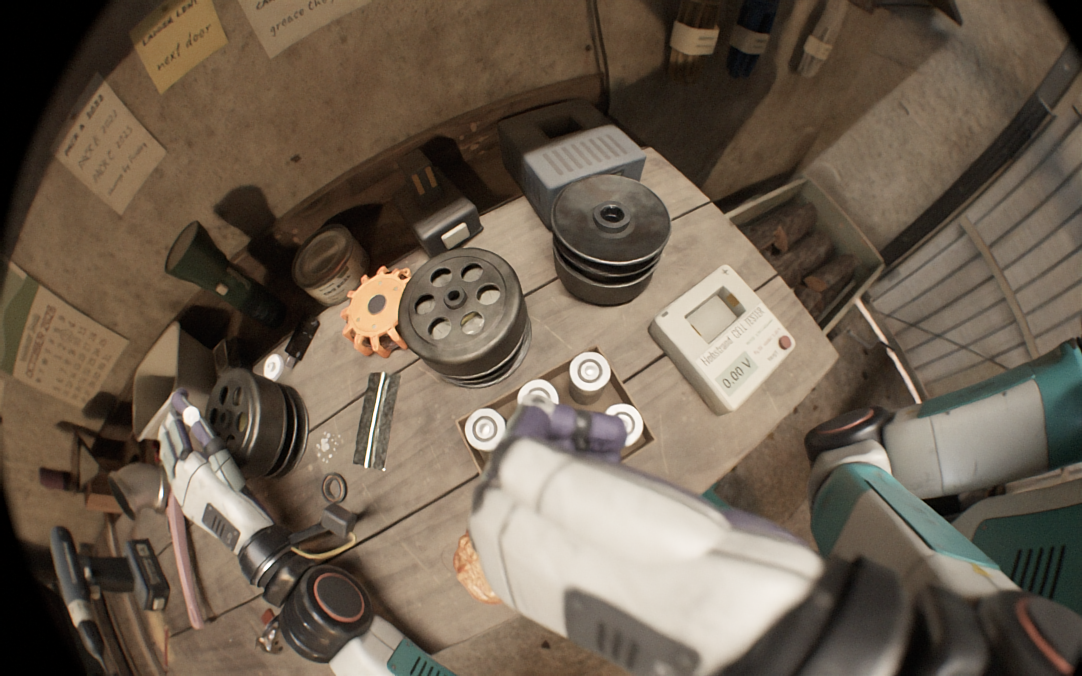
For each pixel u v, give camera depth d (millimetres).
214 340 327
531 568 81
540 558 79
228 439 223
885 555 84
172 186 164
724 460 302
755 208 1018
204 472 154
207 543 232
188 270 179
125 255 148
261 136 218
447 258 277
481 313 259
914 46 415
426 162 290
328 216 354
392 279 322
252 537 167
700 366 299
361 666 154
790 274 944
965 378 871
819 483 202
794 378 332
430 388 318
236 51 122
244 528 165
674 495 75
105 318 151
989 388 126
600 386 258
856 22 441
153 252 186
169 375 275
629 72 442
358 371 321
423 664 190
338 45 198
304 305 347
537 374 326
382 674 156
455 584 258
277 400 257
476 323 269
